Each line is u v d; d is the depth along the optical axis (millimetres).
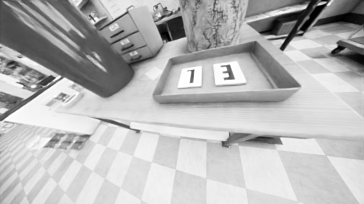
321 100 122
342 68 787
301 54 1049
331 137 104
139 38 392
